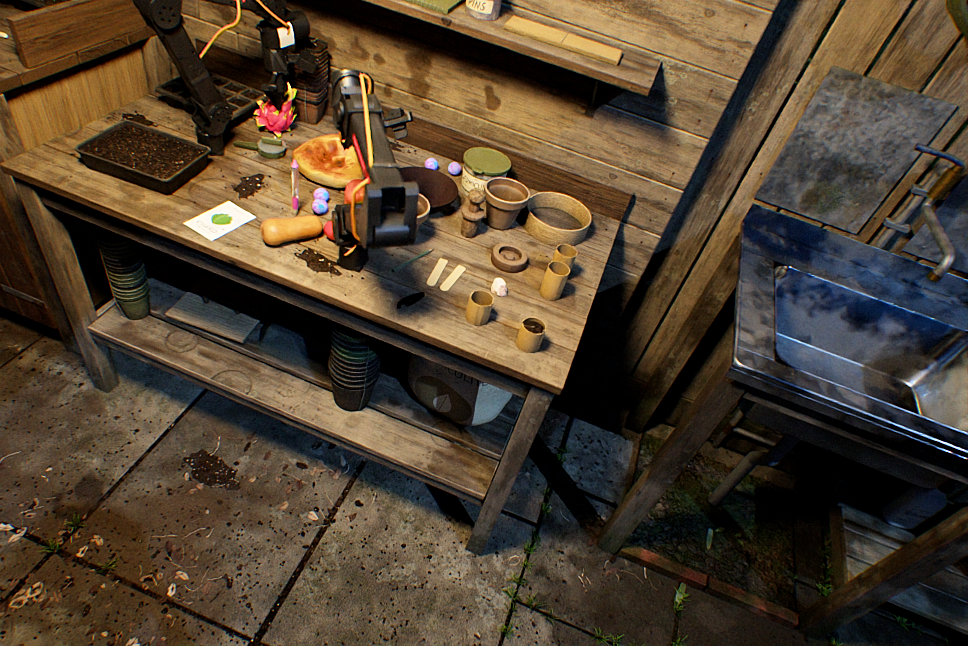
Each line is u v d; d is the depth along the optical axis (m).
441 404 1.670
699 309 1.807
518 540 1.843
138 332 1.728
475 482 1.608
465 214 1.453
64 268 1.558
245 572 1.623
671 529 1.940
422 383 1.675
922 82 1.365
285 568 1.651
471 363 1.288
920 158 1.462
